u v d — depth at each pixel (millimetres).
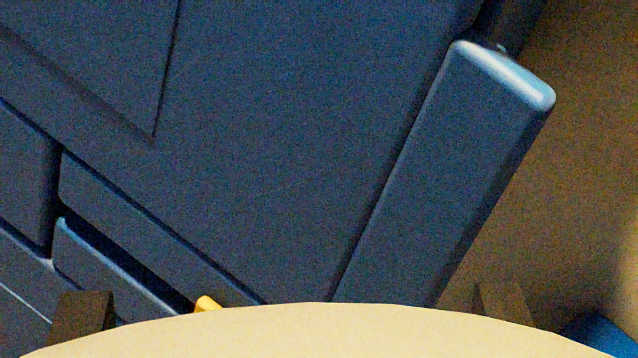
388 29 165
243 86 188
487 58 161
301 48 176
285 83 183
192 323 75
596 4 468
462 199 179
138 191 223
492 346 76
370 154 183
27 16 205
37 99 221
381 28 165
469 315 82
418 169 180
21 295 277
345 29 169
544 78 506
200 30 185
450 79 165
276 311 77
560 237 562
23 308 280
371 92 175
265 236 212
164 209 223
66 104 217
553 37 489
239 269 223
